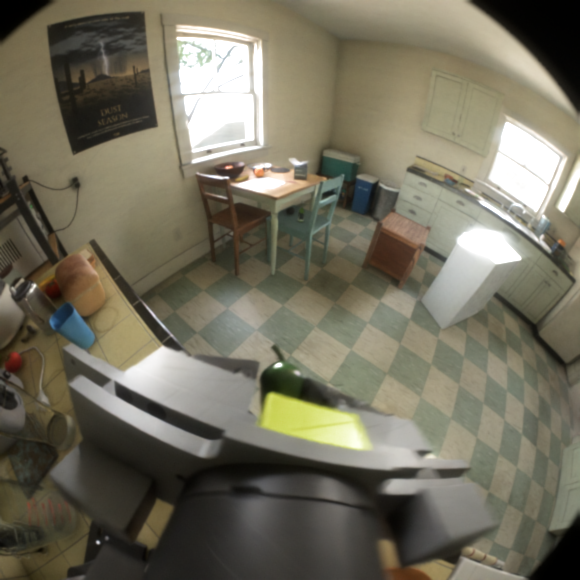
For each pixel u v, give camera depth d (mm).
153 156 1168
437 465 62
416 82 1205
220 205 1769
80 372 70
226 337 1484
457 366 1246
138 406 56
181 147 1259
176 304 1686
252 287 1788
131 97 774
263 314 1607
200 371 77
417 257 1475
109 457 51
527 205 1124
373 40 1043
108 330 423
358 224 2531
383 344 1414
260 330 1517
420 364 1292
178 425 55
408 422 77
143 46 549
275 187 1359
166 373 69
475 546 398
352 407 87
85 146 785
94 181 967
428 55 828
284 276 1868
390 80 1388
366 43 1138
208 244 2062
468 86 730
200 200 1710
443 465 62
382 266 1800
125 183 1141
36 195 713
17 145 453
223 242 2082
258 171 1464
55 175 746
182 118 1105
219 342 1459
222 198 1388
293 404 57
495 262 879
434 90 1035
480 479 695
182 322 1571
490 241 1072
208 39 780
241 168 1469
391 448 58
